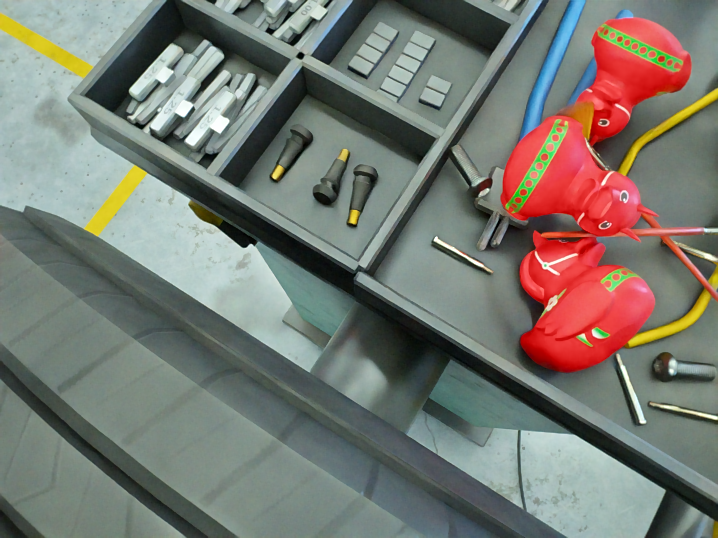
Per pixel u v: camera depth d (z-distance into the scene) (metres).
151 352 0.191
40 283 0.215
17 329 0.205
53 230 0.273
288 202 0.410
